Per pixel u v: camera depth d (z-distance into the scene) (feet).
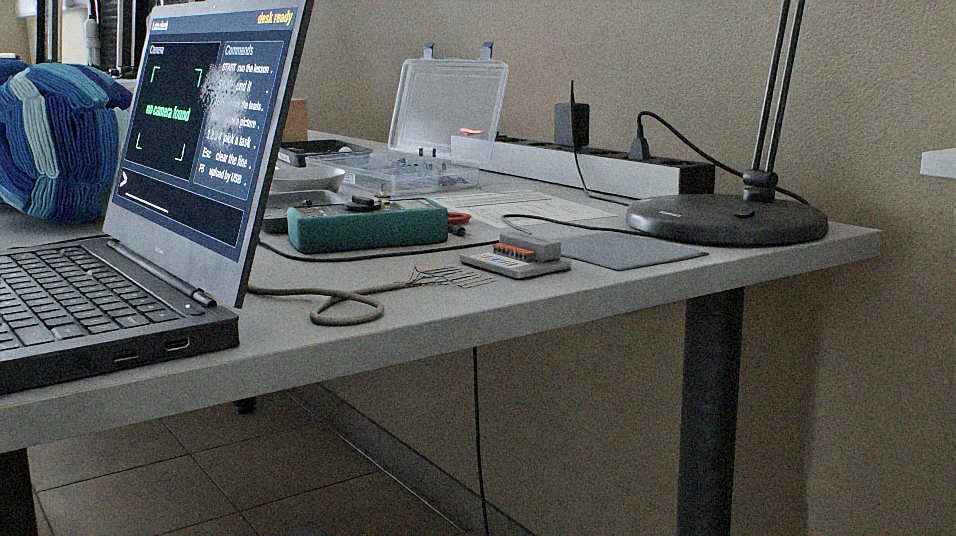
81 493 6.471
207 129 2.188
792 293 3.603
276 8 1.987
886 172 3.201
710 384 3.226
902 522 3.343
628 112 4.222
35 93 3.024
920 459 3.248
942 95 3.000
